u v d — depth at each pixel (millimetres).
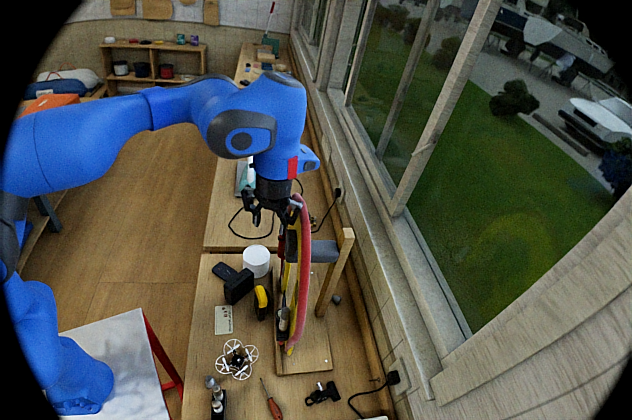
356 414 858
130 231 2211
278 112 446
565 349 363
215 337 942
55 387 607
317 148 1848
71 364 565
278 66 2975
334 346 1006
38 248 1893
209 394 814
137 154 2919
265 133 442
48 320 508
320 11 2443
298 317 667
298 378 904
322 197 1598
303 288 634
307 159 557
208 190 2741
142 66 3504
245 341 955
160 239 2222
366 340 1011
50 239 1976
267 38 3184
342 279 1223
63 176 319
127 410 706
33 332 459
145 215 2360
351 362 977
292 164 527
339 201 1384
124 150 2925
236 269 1152
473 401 529
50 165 300
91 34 3223
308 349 962
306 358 939
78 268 1878
